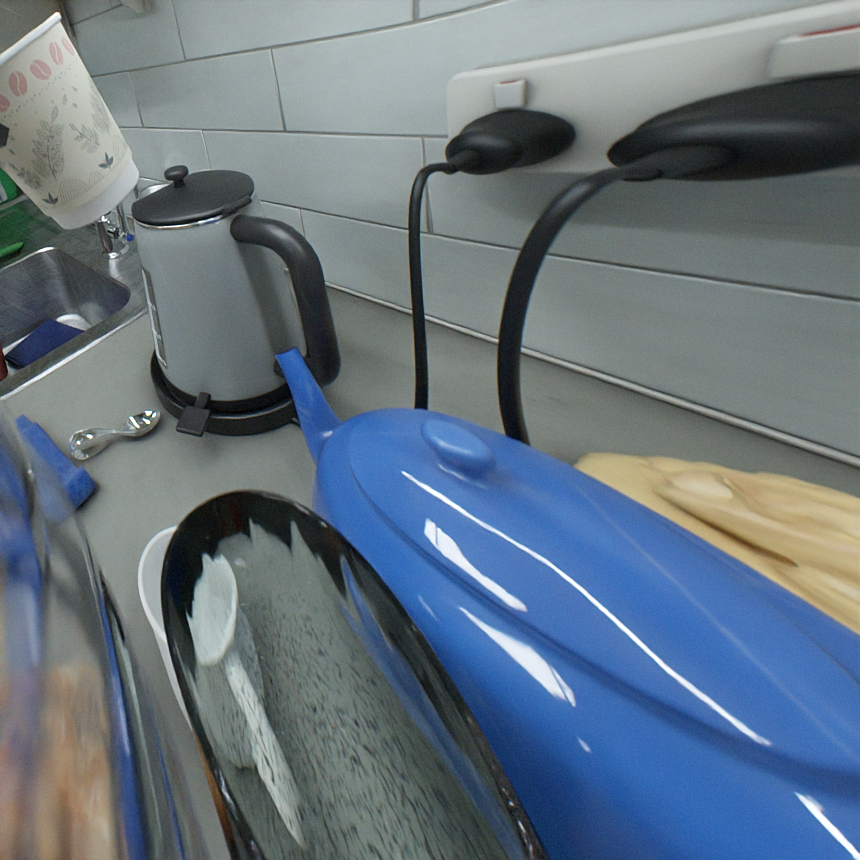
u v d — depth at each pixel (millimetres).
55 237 1058
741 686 225
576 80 341
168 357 483
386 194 498
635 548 242
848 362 383
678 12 344
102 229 858
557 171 363
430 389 443
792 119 295
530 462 263
